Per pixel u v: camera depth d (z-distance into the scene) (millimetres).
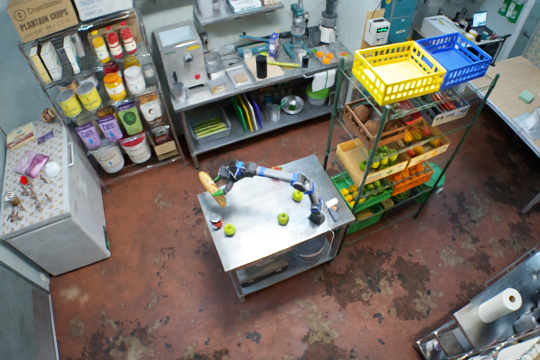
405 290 2789
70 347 2376
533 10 3477
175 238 3040
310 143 3758
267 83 2985
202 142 3350
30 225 2125
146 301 2673
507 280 1917
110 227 3074
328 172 3528
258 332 2569
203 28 2945
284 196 2323
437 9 3947
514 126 2983
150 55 2426
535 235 3097
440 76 1757
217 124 3496
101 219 2959
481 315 1764
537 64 3636
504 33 4020
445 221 3201
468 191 3420
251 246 2099
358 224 2816
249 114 3517
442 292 2771
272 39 3049
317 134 3841
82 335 2448
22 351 1897
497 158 3713
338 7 3213
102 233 2843
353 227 2824
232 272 2116
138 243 2991
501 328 1736
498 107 3130
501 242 3056
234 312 2661
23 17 1780
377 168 2352
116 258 2889
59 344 2379
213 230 2157
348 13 3096
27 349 1965
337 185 2720
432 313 2661
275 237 2140
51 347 2292
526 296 1846
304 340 2539
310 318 2648
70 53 2124
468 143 3839
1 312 1850
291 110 3669
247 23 3102
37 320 2262
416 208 3287
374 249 3023
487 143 3853
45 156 2437
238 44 3202
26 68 2400
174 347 2462
